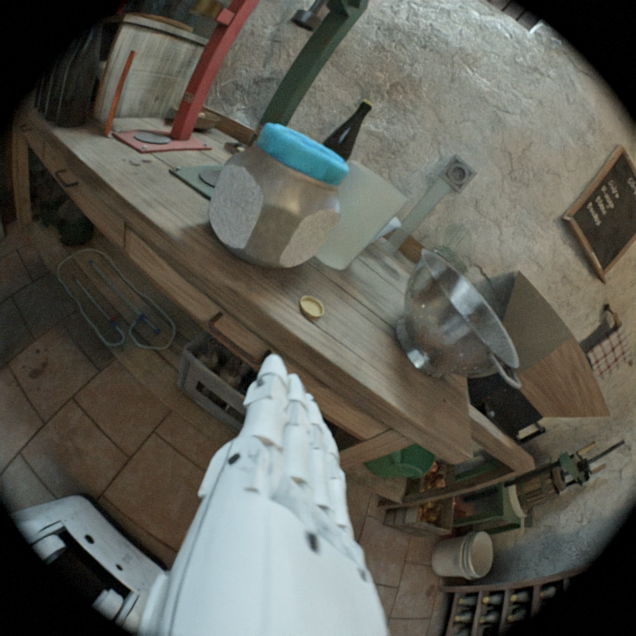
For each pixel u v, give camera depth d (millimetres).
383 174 678
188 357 635
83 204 365
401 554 844
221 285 280
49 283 762
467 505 1238
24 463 348
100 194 276
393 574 749
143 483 608
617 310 527
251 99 650
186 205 325
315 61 302
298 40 489
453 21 318
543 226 560
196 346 712
